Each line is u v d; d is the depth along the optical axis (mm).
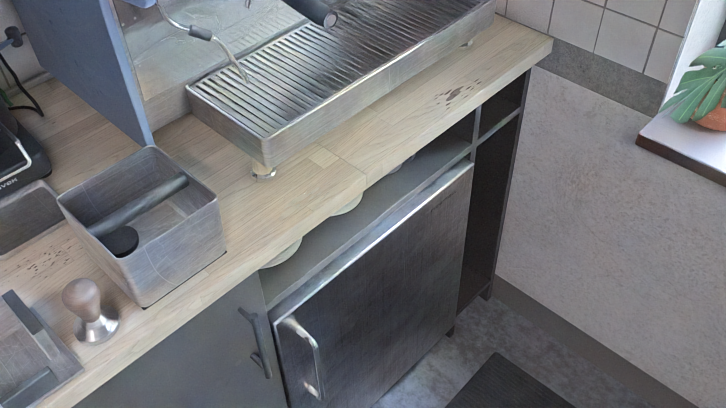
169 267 857
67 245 954
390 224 1255
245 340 1054
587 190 1473
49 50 1097
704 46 1245
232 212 993
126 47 930
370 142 1099
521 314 1900
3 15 1101
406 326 1531
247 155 1083
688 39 1142
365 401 1572
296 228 976
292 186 1029
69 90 1221
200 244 879
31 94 1215
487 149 1591
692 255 1364
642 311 1551
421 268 1432
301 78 1041
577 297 1689
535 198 1605
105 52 914
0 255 927
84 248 916
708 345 1463
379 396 1624
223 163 1070
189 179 900
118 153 1093
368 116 1148
